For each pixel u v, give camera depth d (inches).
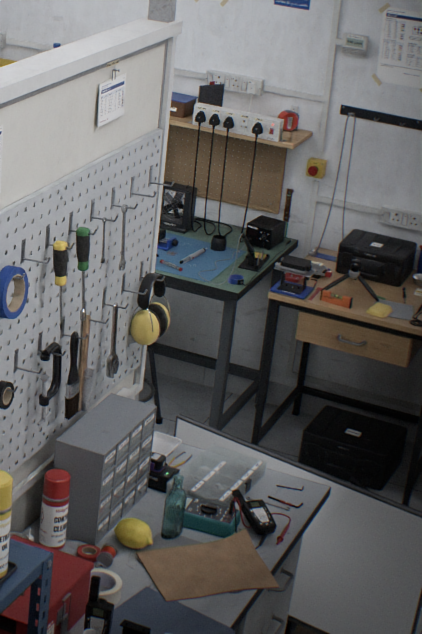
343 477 205.61
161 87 141.35
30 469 132.67
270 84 215.95
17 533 127.02
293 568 143.70
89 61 123.10
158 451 149.83
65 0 230.56
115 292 140.02
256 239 214.73
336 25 207.34
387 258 202.71
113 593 121.53
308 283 202.91
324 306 194.78
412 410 217.37
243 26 215.73
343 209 213.18
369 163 210.87
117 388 148.44
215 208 226.42
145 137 138.67
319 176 213.41
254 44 215.58
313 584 163.25
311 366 224.72
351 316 192.98
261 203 221.35
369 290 197.79
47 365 129.06
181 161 226.73
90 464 129.15
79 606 118.60
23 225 120.16
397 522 153.43
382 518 154.73
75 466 130.10
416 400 216.59
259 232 214.12
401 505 153.05
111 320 140.68
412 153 206.87
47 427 132.19
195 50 221.00
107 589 124.51
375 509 155.15
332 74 210.05
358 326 193.71
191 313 233.70
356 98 209.27
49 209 122.31
